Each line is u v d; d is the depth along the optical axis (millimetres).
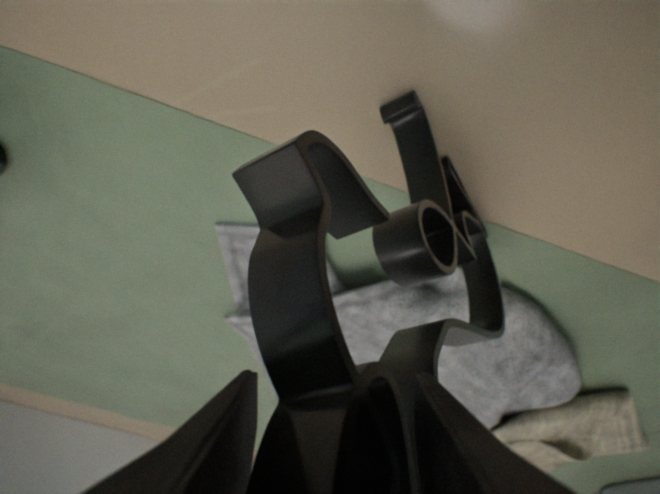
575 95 192
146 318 363
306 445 70
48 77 219
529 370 276
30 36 206
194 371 422
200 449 57
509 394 285
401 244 142
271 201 93
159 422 527
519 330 276
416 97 198
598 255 255
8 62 216
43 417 549
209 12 188
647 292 269
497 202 238
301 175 88
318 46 192
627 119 197
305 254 81
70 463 528
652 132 199
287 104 213
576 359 327
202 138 232
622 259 254
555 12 171
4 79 223
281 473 69
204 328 365
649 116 194
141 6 190
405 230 142
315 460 67
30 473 509
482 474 53
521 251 259
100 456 542
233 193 257
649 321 287
